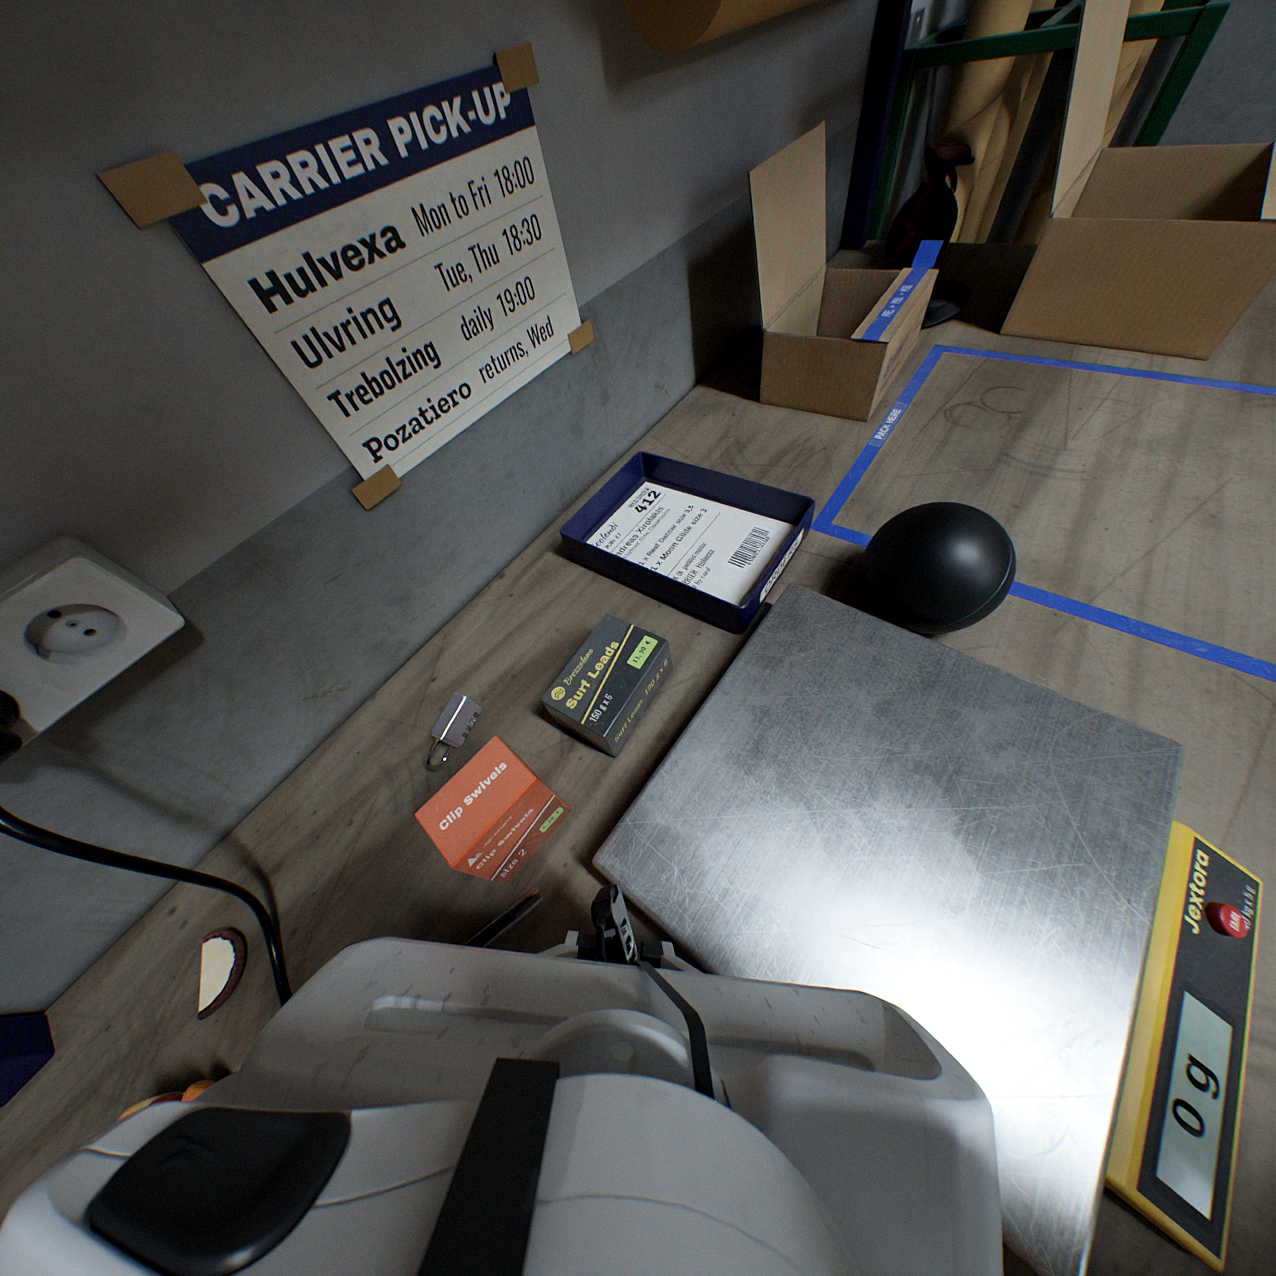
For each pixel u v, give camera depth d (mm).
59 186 220
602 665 400
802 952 266
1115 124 933
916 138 1072
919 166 1165
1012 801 292
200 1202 60
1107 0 510
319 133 282
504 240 401
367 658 469
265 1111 73
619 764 397
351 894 372
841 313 721
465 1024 127
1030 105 1147
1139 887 256
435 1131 68
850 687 356
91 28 209
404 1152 66
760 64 566
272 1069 102
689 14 351
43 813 313
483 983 144
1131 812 277
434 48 312
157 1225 56
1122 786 286
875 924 268
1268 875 281
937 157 741
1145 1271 208
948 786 304
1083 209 739
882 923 268
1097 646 384
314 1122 72
